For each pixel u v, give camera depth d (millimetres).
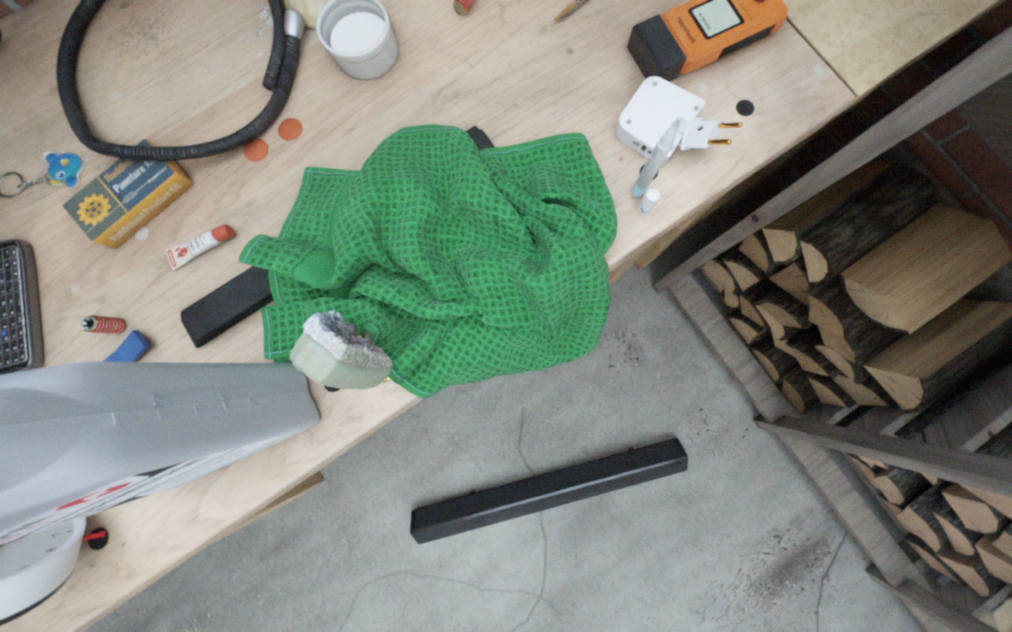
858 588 1123
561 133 398
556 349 400
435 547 1161
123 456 188
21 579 282
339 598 1145
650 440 1194
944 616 911
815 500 1160
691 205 384
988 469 579
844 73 402
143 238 390
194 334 359
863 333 814
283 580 1155
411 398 362
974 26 630
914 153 799
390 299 340
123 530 349
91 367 192
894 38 407
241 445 266
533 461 1191
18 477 158
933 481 852
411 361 335
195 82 415
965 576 901
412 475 1192
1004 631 914
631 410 1208
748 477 1173
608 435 1199
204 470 317
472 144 366
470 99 406
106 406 190
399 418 1218
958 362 724
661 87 381
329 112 407
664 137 292
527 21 418
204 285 382
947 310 834
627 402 1212
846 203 768
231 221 391
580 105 403
